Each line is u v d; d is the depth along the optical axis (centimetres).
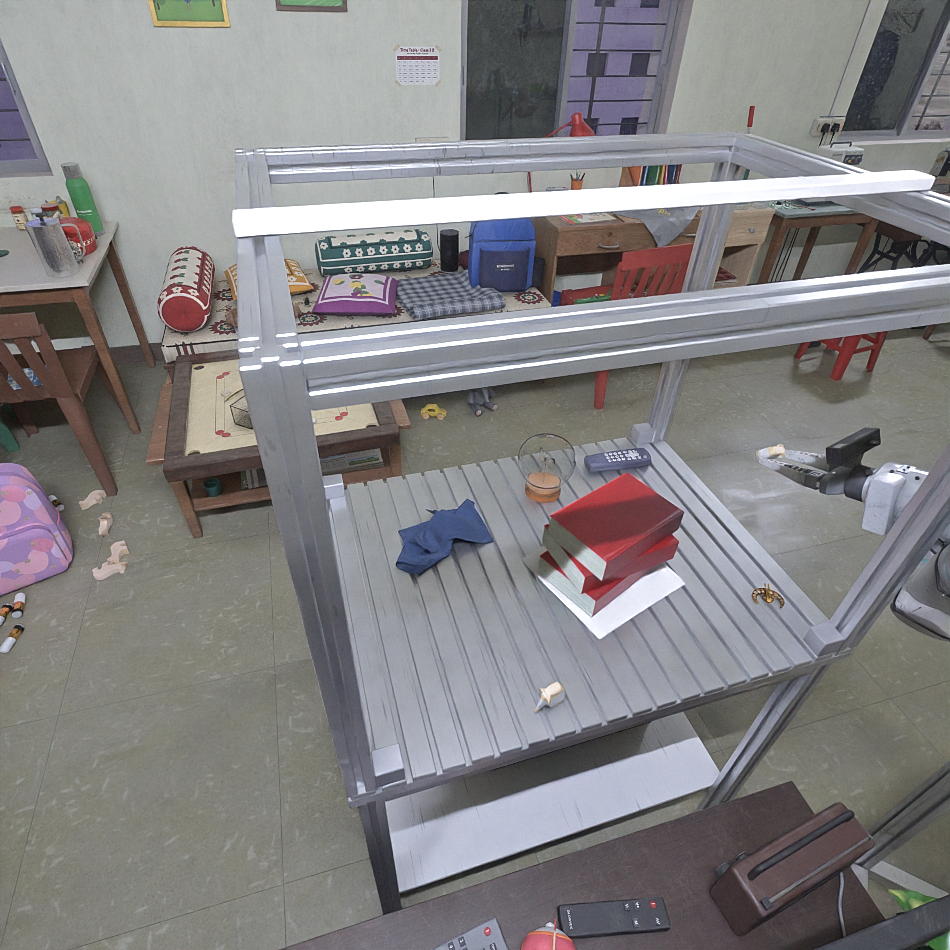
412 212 59.4
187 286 254.2
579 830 133.4
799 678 107.5
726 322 47.4
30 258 246.0
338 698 65.8
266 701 179.4
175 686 182.3
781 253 400.4
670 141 98.4
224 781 161.4
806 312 49.3
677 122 332.4
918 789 120.3
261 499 229.2
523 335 42.7
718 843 103.2
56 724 172.3
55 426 283.0
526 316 44.9
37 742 168.1
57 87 251.1
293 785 161.1
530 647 98.3
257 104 274.0
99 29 243.6
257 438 41.5
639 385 326.0
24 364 242.9
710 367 343.5
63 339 313.8
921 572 90.3
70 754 165.8
